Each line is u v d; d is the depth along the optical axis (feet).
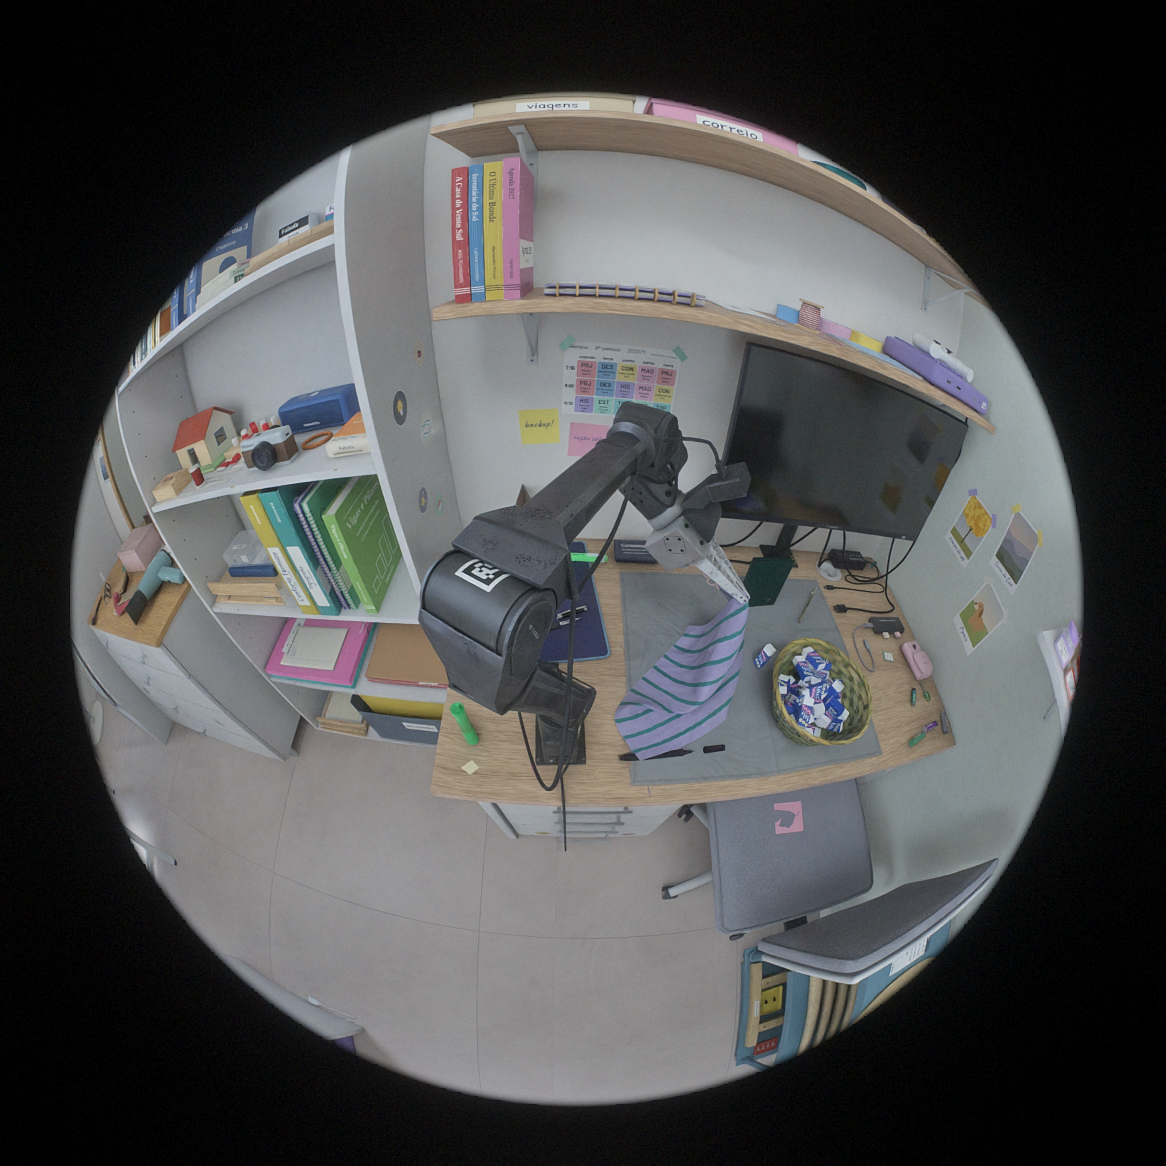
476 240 1.120
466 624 0.863
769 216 1.277
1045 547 1.073
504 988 2.551
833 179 0.604
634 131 0.737
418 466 2.054
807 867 2.187
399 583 2.683
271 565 2.544
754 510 2.206
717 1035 2.002
